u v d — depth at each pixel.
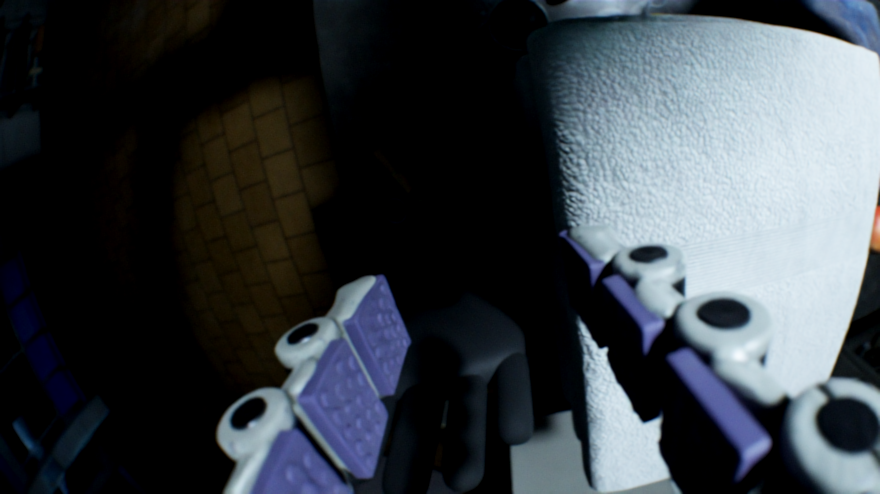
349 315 0.068
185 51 1.013
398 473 0.153
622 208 0.160
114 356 1.725
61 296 1.417
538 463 1.082
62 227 1.177
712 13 0.311
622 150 0.149
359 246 1.508
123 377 1.830
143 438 2.250
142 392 1.898
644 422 0.054
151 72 1.000
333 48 0.307
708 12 0.311
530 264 0.422
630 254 0.066
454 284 0.325
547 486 0.989
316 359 0.057
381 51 0.315
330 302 1.610
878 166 0.157
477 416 0.187
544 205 0.230
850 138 0.149
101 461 2.270
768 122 0.146
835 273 0.187
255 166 1.314
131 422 2.136
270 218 1.418
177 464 2.397
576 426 0.316
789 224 0.170
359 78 0.324
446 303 0.294
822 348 0.216
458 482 0.148
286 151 1.308
